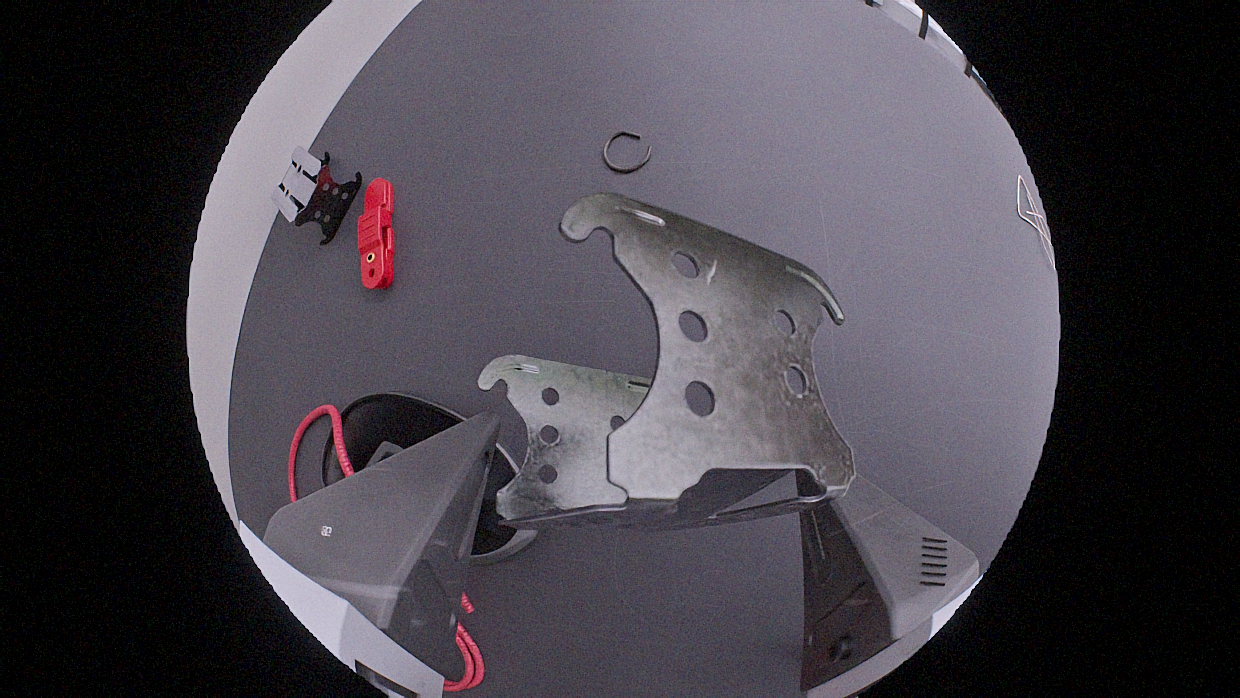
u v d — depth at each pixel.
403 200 0.240
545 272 0.213
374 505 0.055
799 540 0.174
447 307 0.223
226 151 0.162
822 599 0.062
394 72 0.263
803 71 0.197
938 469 0.162
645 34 0.219
